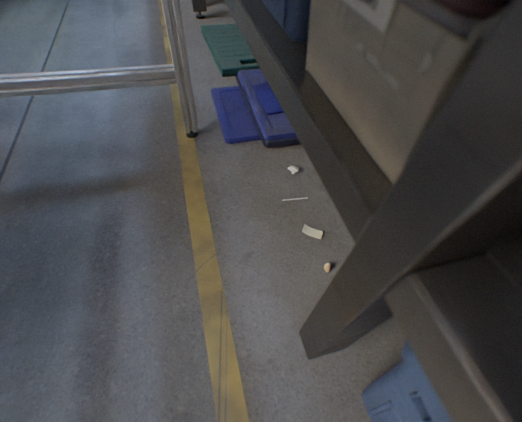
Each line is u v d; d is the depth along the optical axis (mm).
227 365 502
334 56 294
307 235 682
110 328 530
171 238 657
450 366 176
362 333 391
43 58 1140
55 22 1354
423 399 254
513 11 112
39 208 690
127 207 706
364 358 520
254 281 603
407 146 217
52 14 1408
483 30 147
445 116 146
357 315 281
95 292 570
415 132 205
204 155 838
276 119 886
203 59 1210
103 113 939
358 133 285
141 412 455
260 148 870
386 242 213
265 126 856
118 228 666
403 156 225
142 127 904
